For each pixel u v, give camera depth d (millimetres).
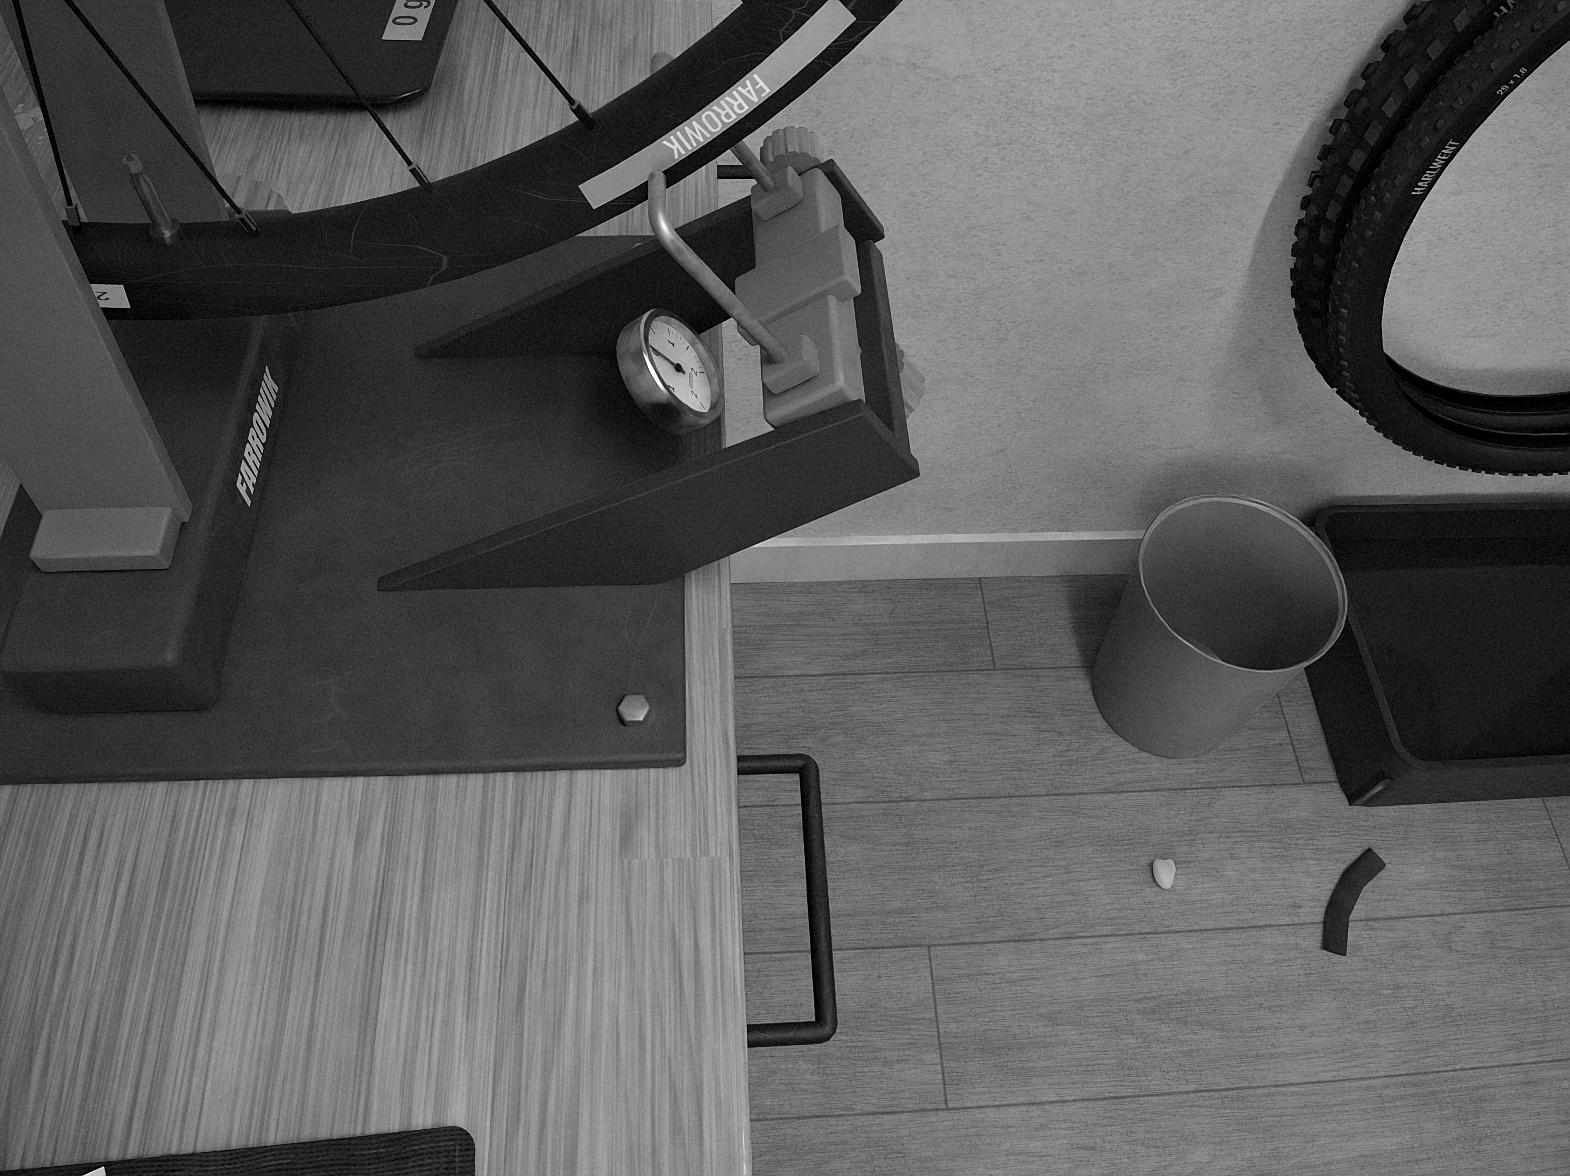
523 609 480
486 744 447
